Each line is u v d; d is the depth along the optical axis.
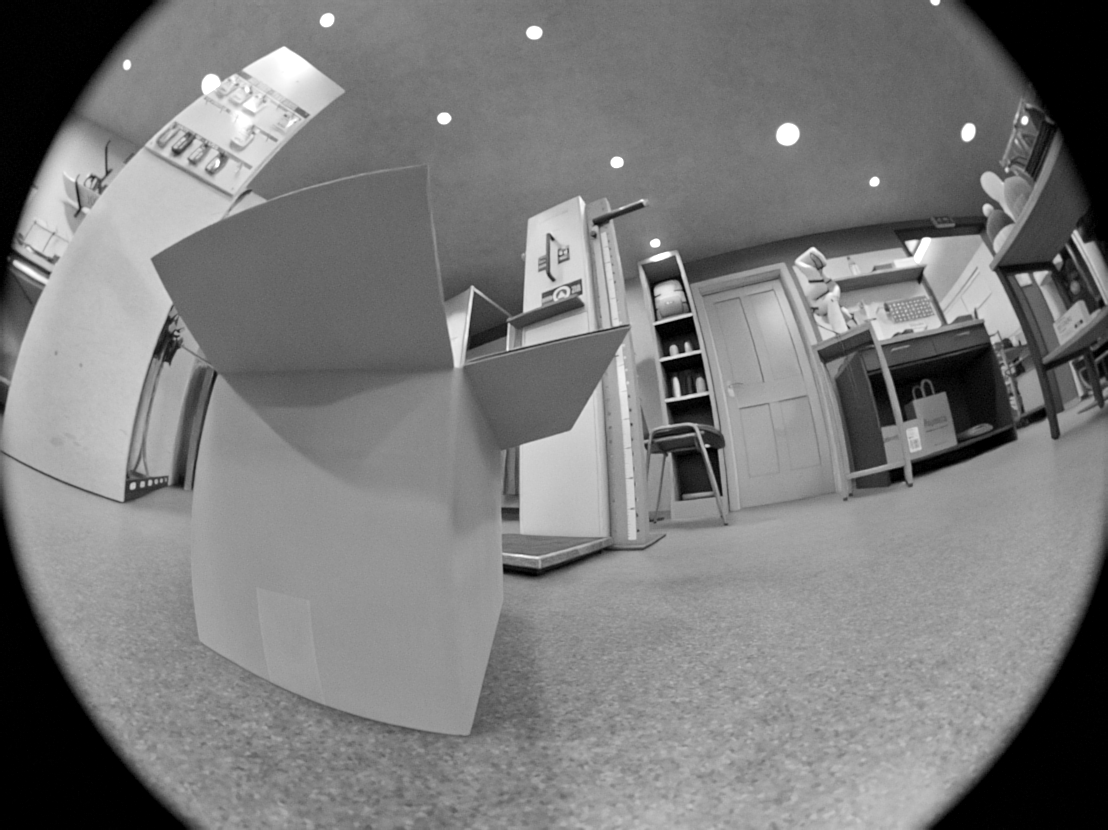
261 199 1.303
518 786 0.073
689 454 2.362
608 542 0.852
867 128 0.999
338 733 0.081
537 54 1.083
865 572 0.257
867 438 1.416
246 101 0.439
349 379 0.178
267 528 0.138
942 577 0.132
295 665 0.108
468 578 0.184
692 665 0.188
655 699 0.149
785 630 0.202
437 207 2.167
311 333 0.155
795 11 0.474
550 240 1.429
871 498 0.921
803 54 0.733
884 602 0.163
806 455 1.990
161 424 0.768
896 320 1.548
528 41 0.997
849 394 1.650
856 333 1.156
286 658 0.108
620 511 0.976
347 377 0.178
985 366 0.843
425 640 0.132
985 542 0.118
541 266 1.388
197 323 0.126
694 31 0.842
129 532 0.153
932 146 0.748
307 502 0.149
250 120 0.493
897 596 0.159
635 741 0.107
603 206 1.405
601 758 0.095
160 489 0.601
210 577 0.113
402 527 0.153
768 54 0.837
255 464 0.150
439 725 0.111
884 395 1.616
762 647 0.186
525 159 1.827
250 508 0.139
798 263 1.467
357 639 0.125
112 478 0.210
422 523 0.155
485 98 1.344
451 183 1.963
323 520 0.147
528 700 0.158
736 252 2.595
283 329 0.149
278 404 0.166
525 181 2.014
